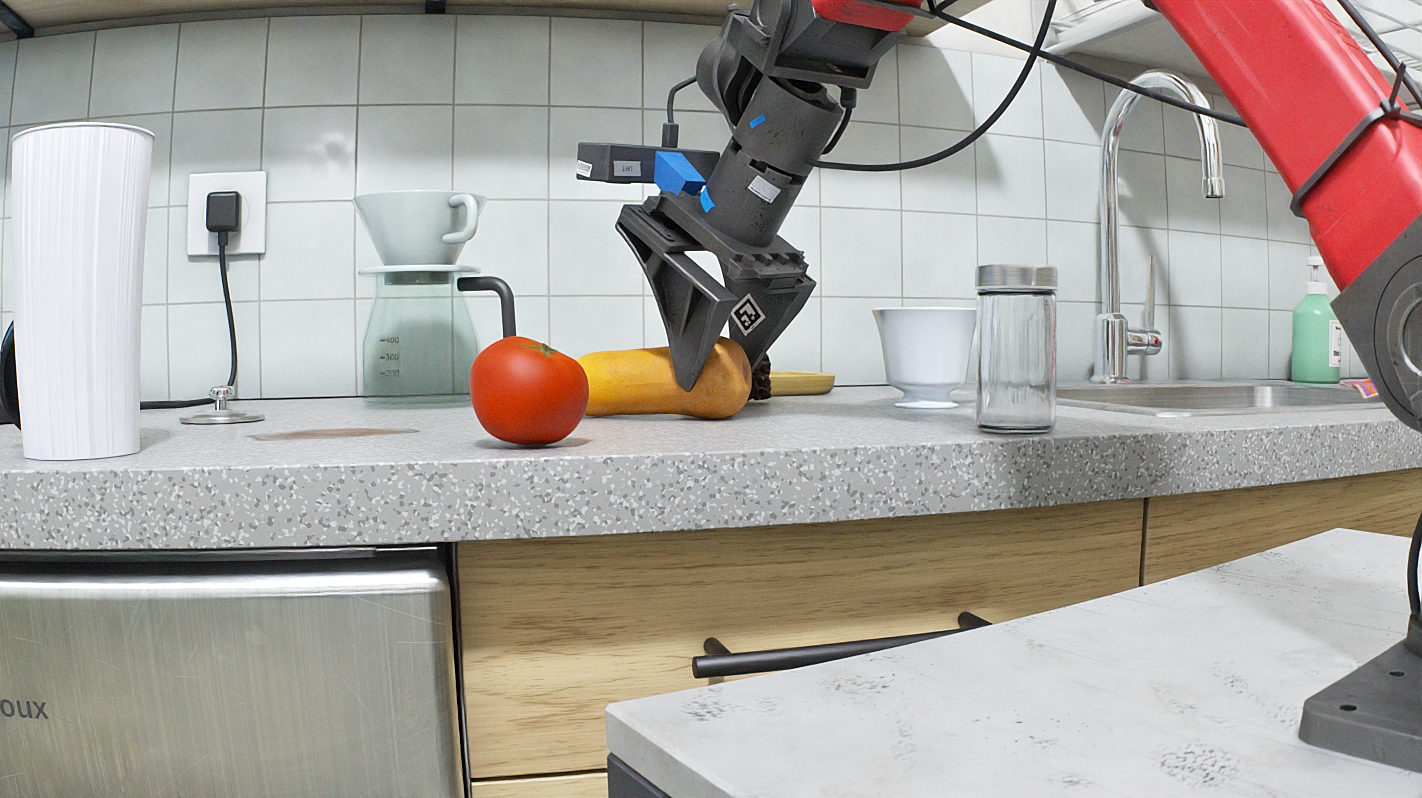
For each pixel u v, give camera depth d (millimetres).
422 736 510
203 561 512
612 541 571
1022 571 641
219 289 1006
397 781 508
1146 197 1290
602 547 569
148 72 965
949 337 819
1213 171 997
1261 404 1208
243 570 496
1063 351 1268
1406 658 280
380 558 534
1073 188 1258
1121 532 660
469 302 1077
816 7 583
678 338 712
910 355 827
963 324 821
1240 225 1339
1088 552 654
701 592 586
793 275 711
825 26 594
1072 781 249
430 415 798
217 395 740
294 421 747
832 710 312
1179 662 338
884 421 716
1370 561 461
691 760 275
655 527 535
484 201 902
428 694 510
